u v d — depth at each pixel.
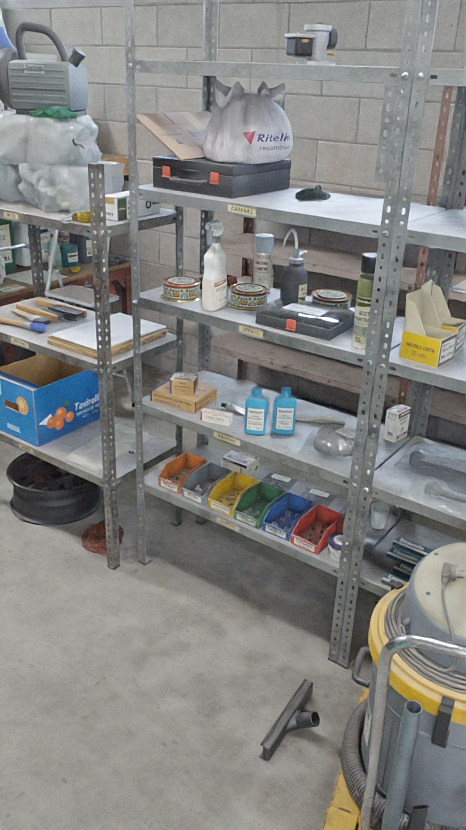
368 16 3.237
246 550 2.982
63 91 2.417
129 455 2.856
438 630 1.545
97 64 4.223
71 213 2.472
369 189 3.503
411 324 1.905
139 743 2.110
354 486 2.130
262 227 3.929
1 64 2.420
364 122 3.405
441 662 1.558
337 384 3.507
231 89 2.045
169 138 2.185
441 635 1.542
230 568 2.870
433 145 3.254
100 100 4.300
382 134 1.740
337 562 2.306
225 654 2.445
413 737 1.495
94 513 3.190
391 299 1.867
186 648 2.464
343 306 2.273
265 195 2.206
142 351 2.613
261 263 2.416
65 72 2.396
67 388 2.928
